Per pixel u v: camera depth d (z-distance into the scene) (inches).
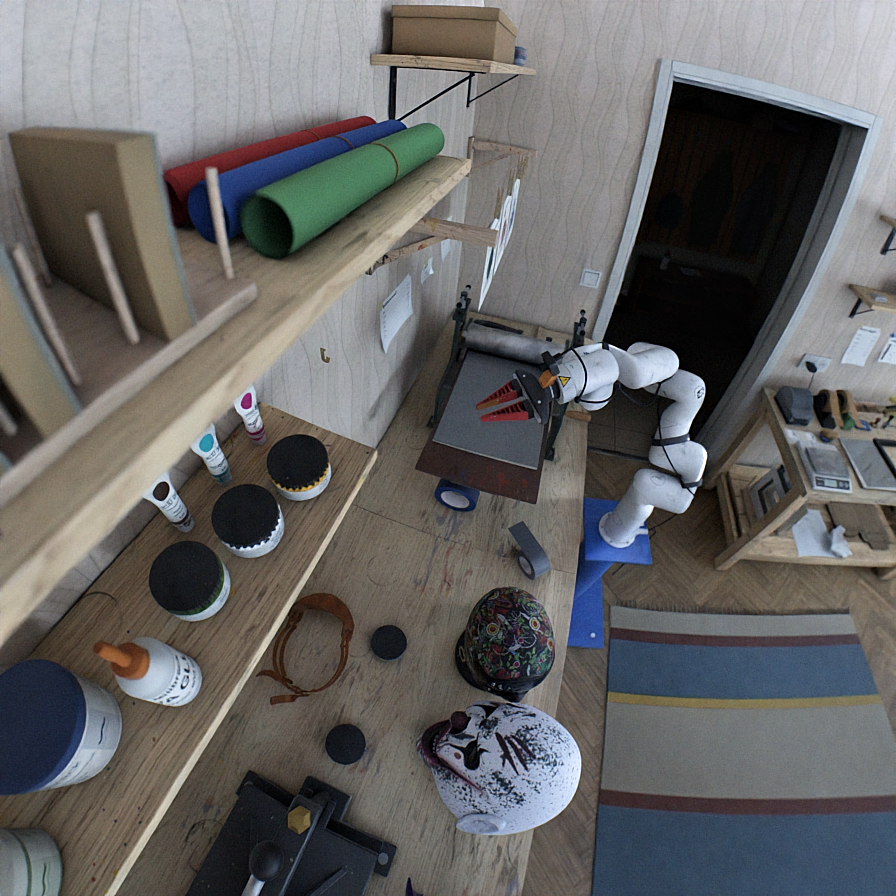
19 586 2.73
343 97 23.94
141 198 5.57
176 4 11.42
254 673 20.93
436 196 17.73
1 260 3.52
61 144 5.59
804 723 25.33
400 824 12.39
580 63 50.57
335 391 31.31
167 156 12.99
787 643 36.67
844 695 26.50
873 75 35.13
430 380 55.84
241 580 12.23
